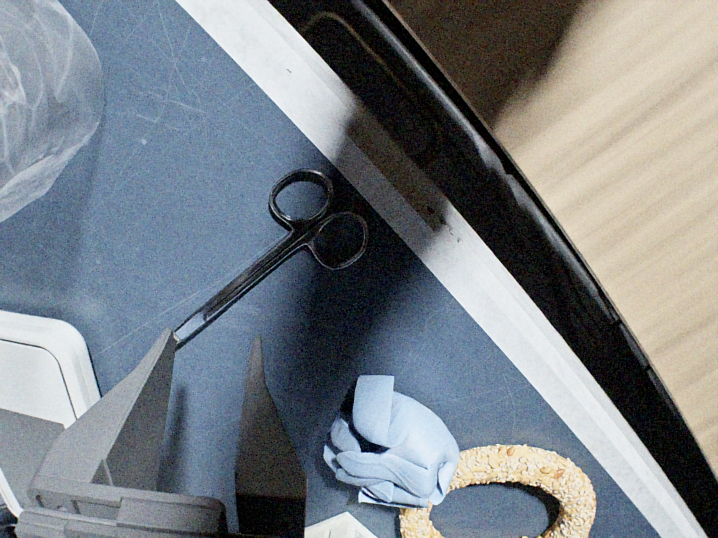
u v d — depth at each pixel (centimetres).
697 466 76.6
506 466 26.9
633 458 27.7
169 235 24.8
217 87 21.3
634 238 22.1
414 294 24.5
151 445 19.1
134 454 17.4
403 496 25.3
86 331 28.4
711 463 27.4
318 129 21.6
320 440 29.6
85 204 24.7
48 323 27.1
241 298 25.9
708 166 20.1
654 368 25.0
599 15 18.2
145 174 23.5
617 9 18.0
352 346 26.3
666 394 98.9
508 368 25.7
